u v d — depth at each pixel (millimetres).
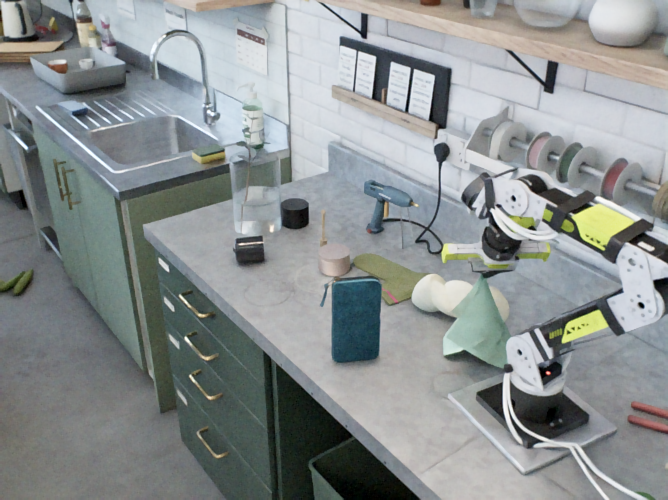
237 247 1692
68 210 2786
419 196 1901
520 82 1543
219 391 1839
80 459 2361
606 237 975
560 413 1225
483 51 1603
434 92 1753
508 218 1110
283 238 1842
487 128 1562
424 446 1194
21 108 2842
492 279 1665
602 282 1493
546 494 1104
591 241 997
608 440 1206
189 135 2662
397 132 1936
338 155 2158
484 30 1301
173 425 2502
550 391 1173
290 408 1629
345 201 2040
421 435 1216
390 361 1394
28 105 2821
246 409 1716
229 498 2047
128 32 3305
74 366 2791
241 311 1547
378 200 1813
